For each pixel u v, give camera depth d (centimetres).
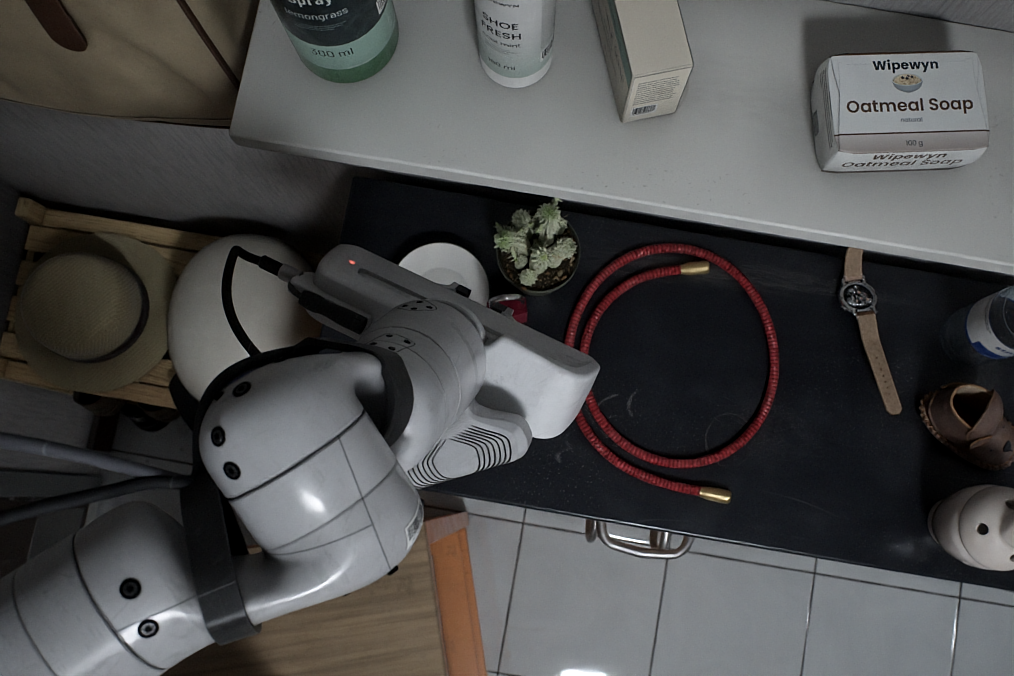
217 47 55.5
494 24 47.6
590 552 181.4
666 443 95.1
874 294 95.7
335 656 100.7
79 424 172.2
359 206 98.7
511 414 54.6
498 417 53.9
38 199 143.4
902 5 54.6
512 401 56.5
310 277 58.0
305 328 124.8
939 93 50.9
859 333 96.7
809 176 53.8
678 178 53.8
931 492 94.3
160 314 135.8
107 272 128.2
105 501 182.9
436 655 100.7
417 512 38.9
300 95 54.6
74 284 128.1
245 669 100.5
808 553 93.4
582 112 54.4
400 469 39.4
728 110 54.4
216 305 119.4
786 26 55.2
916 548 93.5
